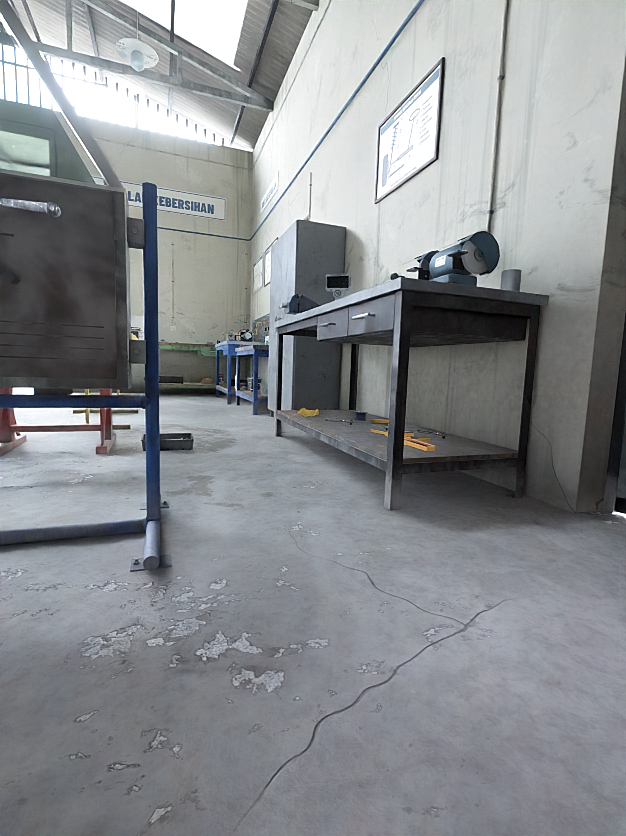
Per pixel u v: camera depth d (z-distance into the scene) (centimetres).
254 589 100.2
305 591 100.1
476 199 213.9
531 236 182.3
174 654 76.9
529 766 57.3
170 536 129.1
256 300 714.8
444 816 50.4
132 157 671.7
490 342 196.8
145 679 70.6
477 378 214.3
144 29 530.9
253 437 312.8
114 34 571.7
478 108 212.1
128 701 65.9
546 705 68.0
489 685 71.9
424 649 80.6
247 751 58.0
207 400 619.1
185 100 666.3
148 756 56.8
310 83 449.1
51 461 218.2
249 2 464.6
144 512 148.9
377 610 93.2
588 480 164.1
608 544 134.7
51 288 110.5
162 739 59.4
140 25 528.9
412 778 55.0
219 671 73.0
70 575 103.7
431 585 104.9
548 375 174.8
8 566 107.1
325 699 67.6
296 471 215.1
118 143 661.3
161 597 95.4
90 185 111.7
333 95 389.6
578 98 161.3
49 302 110.7
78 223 110.8
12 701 65.1
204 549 120.8
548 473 175.2
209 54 557.0
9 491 167.0
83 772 54.3
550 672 75.6
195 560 113.9
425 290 151.6
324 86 410.8
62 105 111.1
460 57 224.5
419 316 159.2
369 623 88.3
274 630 84.9
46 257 109.3
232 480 194.2
